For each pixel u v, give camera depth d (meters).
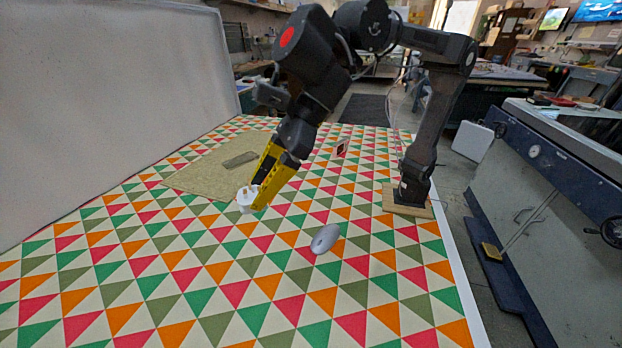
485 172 1.401
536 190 0.972
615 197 0.586
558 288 0.801
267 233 0.557
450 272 0.468
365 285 0.444
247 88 1.580
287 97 0.256
